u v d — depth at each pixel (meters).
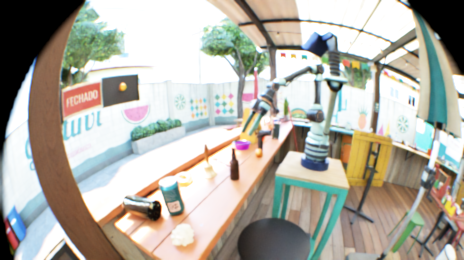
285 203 1.261
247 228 0.709
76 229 0.267
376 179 1.548
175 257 0.334
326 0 0.593
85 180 2.982
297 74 0.548
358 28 0.890
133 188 0.542
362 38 1.128
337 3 0.561
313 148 0.756
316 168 0.775
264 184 2.546
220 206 0.523
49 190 0.170
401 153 2.053
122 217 0.451
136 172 3.204
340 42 1.594
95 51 1.941
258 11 1.146
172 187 0.425
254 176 0.716
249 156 0.965
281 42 2.206
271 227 0.712
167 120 5.608
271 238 0.652
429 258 0.700
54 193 0.189
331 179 0.699
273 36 1.960
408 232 0.915
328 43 0.231
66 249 0.233
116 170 3.441
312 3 0.747
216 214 0.486
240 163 0.861
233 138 1.272
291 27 1.504
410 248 0.919
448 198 0.571
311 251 1.188
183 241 0.353
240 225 1.733
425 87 0.251
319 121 0.681
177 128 6.041
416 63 0.730
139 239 0.372
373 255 1.064
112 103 0.359
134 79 0.405
